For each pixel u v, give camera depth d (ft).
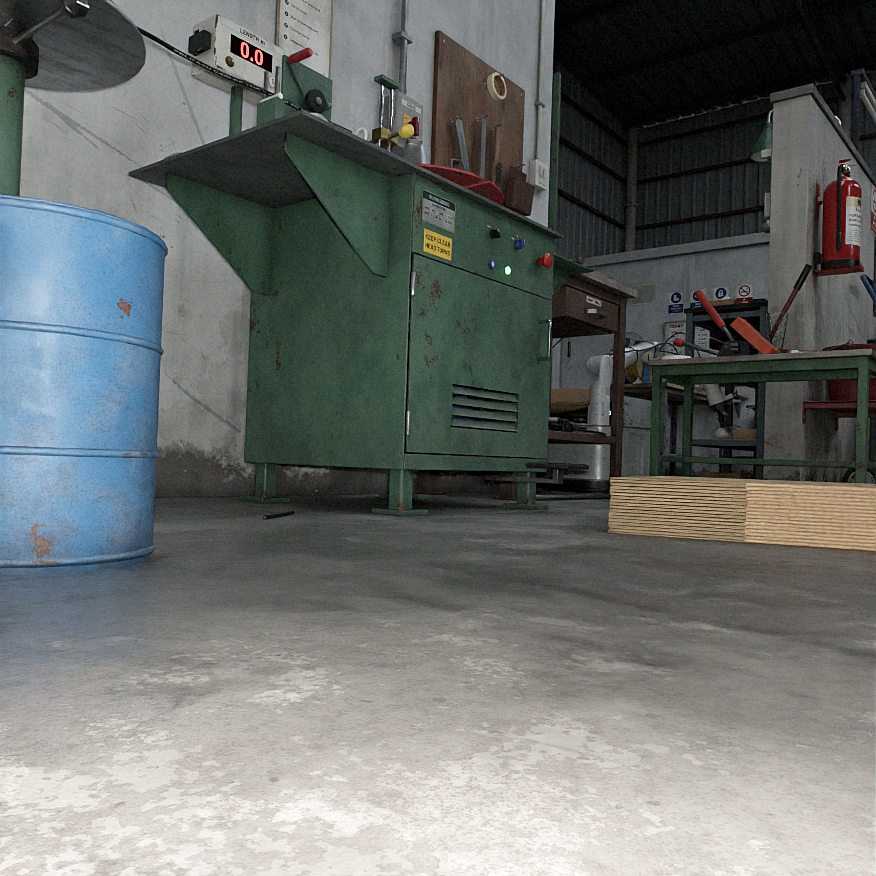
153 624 1.873
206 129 7.106
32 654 1.567
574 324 9.968
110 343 2.676
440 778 1.029
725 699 1.428
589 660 1.677
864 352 8.926
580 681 1.512
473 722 1.254
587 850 0.851
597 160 40.200
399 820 0.906
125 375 2.732
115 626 1.838
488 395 6.453
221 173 5.849
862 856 0.859
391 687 1.429
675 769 1.088
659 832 0.899
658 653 1.762
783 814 0.957
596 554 3.668
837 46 34.587
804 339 10.985
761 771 1.092
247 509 5.770
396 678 1.488
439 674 1.526
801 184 11.058
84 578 2.493
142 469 2.839
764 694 1.469
